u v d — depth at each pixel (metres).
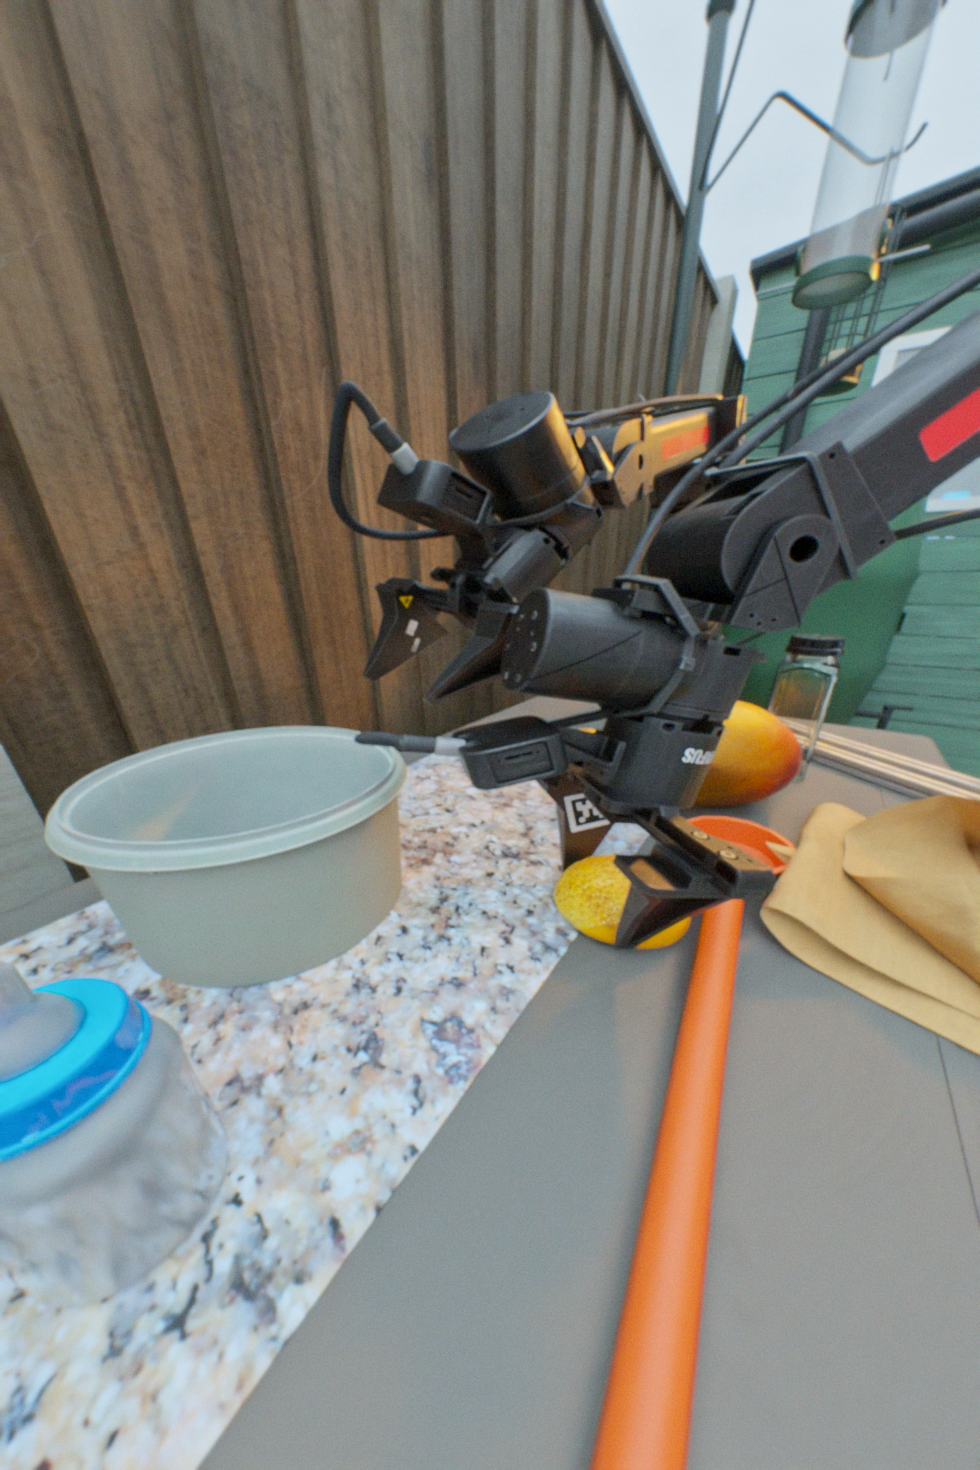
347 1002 0.224
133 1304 0.131
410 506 0.246
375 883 0.256
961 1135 0.170
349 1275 0.137
